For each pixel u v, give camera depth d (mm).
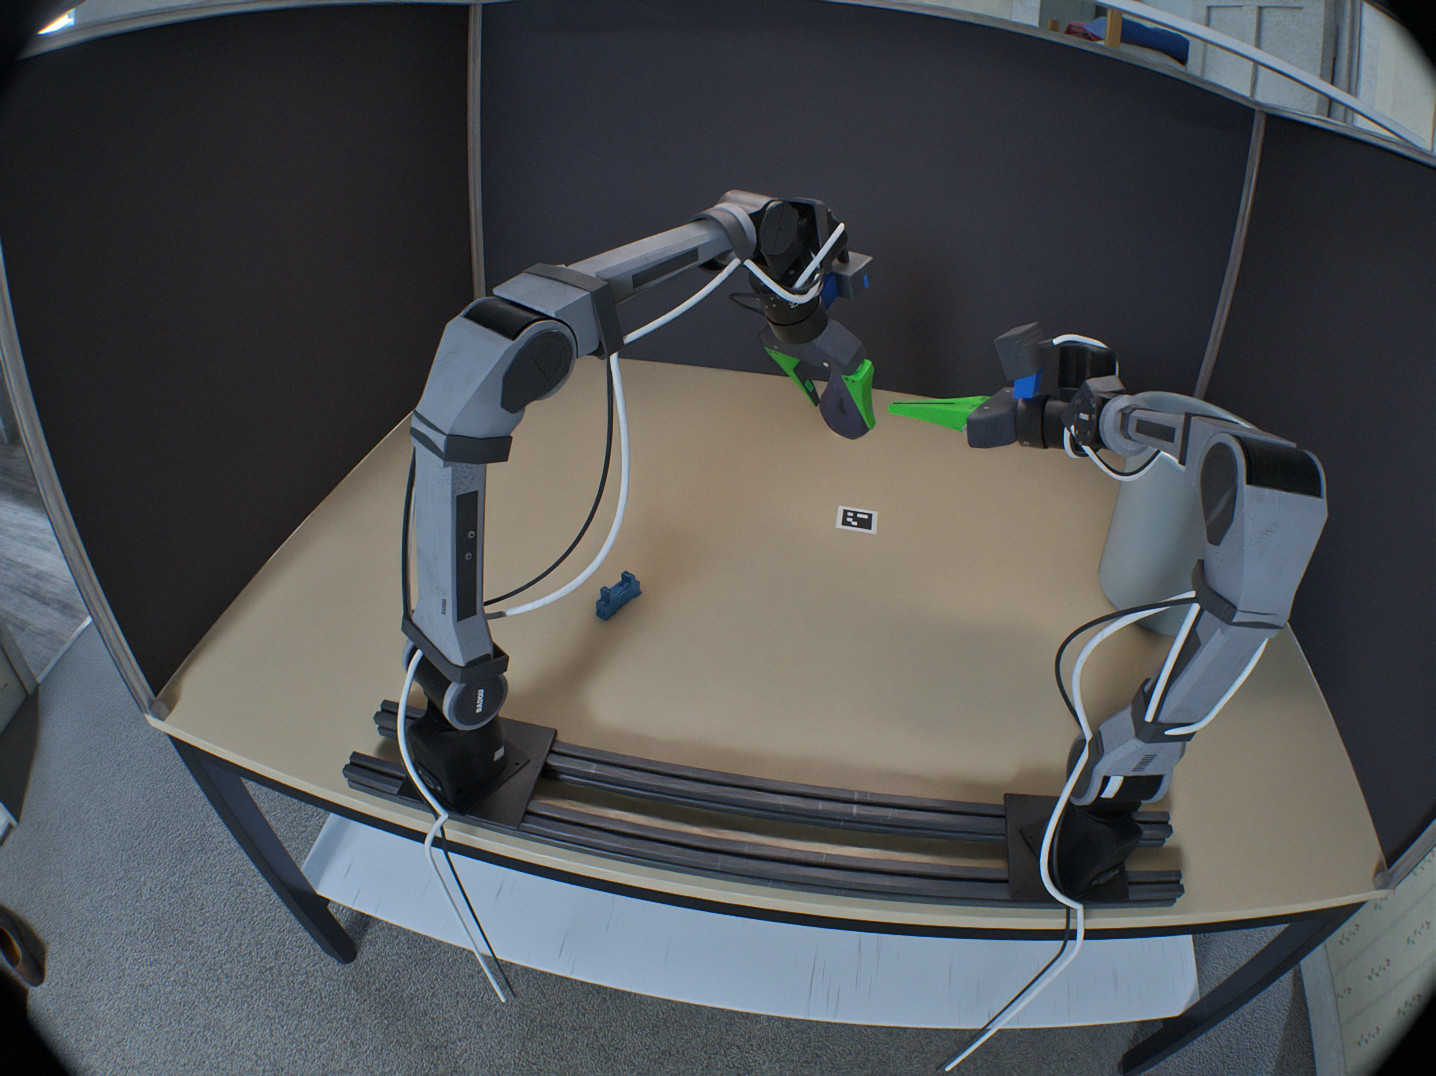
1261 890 610
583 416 1377
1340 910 611
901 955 1046
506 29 1217
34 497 2282
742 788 722
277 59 741
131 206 586
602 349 572
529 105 1308
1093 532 1165
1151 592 930
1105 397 655
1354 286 816
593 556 1047
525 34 1221
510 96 1300
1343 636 822
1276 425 1079
